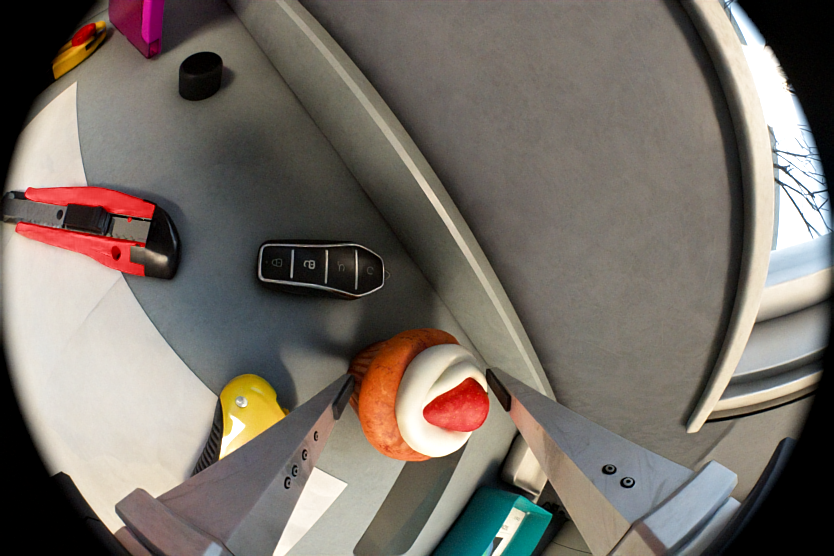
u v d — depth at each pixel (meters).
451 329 0.199
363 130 0.128
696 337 0.093
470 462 0.190
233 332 0.099
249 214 0.113
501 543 0.201
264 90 0.120
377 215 0.169
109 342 0.050
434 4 0.075
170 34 0.059
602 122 0.077
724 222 0.055
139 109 0.060
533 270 0.154
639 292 0.112
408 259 0.182
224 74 0.099
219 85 0.096
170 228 0.076
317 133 0.146
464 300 0.179
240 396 0.075
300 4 0.089
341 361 0.135
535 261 0.149
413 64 0.106
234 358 0.097
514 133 0.106
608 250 0.113
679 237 0.079
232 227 0.106
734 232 0.051
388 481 0.134
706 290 0.077
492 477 0.209
